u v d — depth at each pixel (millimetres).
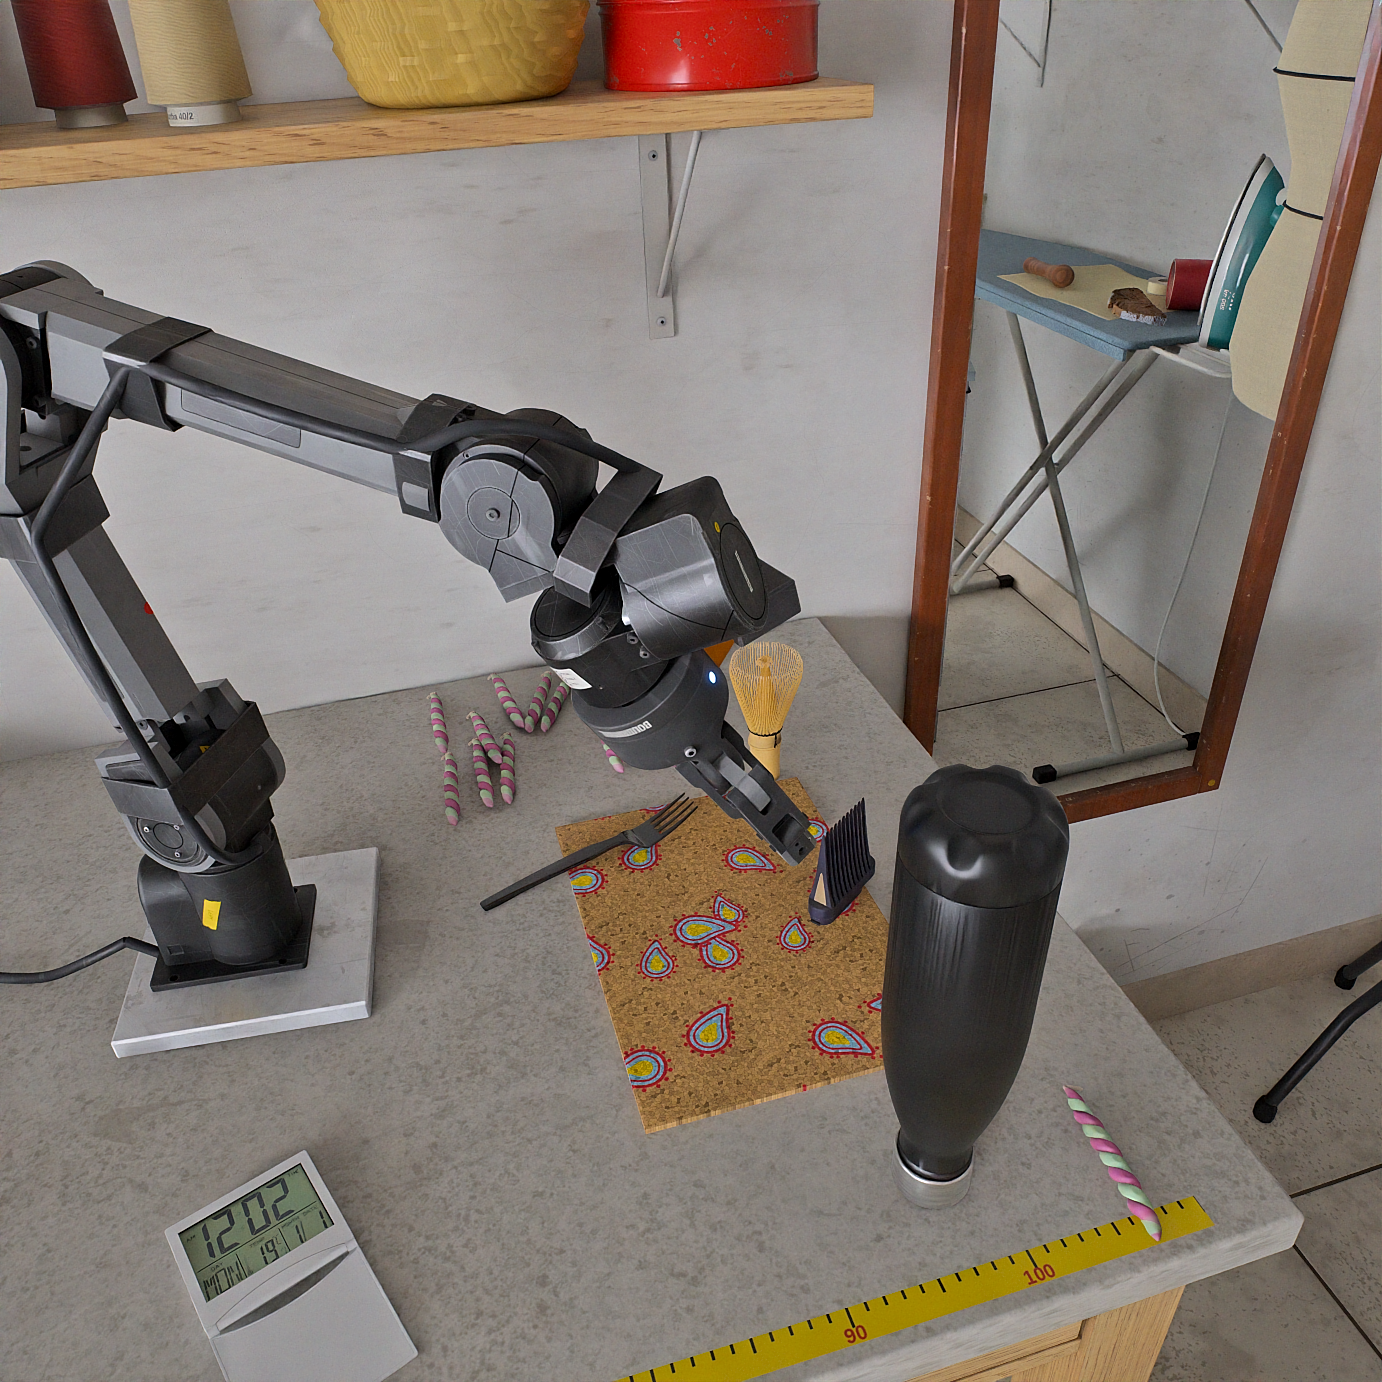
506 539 518
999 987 479
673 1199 609
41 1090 686
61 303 539
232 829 688
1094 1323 648
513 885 818
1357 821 1600
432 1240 594
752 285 968
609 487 536
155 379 528
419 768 958
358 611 1019
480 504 511
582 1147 639
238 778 695
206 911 720
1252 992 1731
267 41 784
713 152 904
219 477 925
